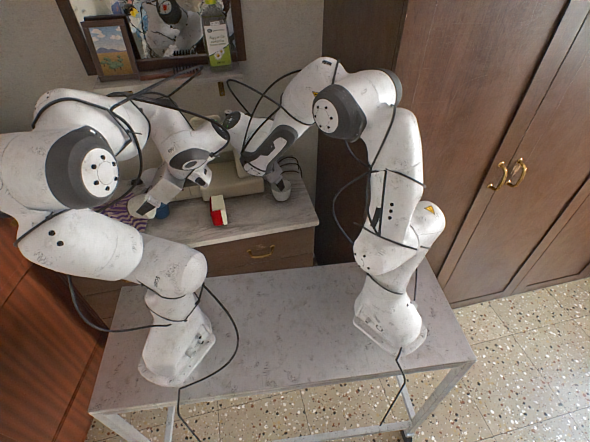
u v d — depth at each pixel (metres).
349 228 1.395
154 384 0.905
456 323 1.023
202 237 1.274
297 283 1.127
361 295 1.004
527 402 1.646
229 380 0.911
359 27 0.986
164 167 0.996
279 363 0.942
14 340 1.161
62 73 1.203
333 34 1.198
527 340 1.865
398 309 0.939
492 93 0.962
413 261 0.849
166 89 1.322
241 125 1.008
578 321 1.942
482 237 1.460
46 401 1.311
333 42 1.212
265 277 1.144
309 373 0.922
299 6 1.232
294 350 0.967
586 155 1.254
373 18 0.895
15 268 1.155
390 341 0.964
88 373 1.558
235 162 1.395
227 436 1.553
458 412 1.617
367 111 0.667
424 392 1.680
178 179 0.985
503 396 1.665
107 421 0.919
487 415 1.607
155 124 0.821
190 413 1.621
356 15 0.991
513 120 1.041
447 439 1.540
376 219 0.750
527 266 1.755
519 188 1.297
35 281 1.248
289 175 1.536
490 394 1.672
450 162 1.113
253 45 1.286
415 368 0.931
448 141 1.048
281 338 0.993
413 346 0.964
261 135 0.999
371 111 0.673
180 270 0.705
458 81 0.909
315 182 1.827
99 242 0.544
